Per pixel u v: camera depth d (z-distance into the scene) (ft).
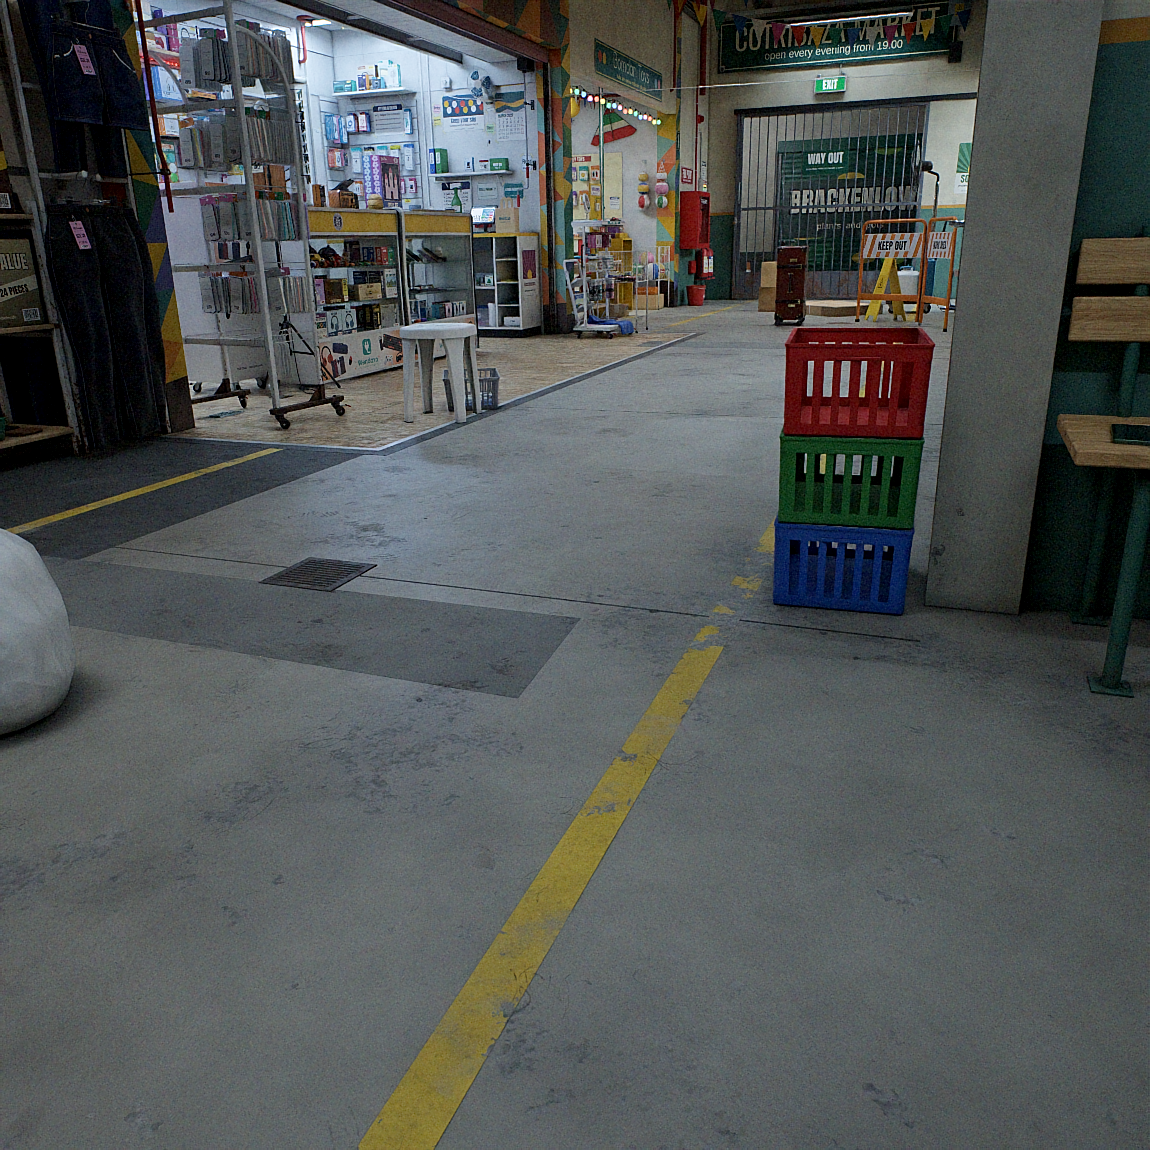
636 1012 3.483
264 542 9.211
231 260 18.288
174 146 24.160
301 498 10.813
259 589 7.930
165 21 13.685
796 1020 3.431
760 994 3.553
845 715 5.613
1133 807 4.652
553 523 9.615
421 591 7.800
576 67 28.451
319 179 29.795
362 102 29.903
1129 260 6.135
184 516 10.186
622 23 31.707
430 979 3.663
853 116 48.533
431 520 9.821
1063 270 6.244
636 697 5.896
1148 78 5.928
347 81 29.142
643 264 29.734
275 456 13.056
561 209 28.663
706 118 42.831
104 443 13.107
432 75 28.812
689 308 39.973
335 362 19.782
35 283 12.573
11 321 12.323
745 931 3.879
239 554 8.863
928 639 6.643
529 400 17.233
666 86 36.863
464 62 28.342
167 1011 3.538
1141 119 6.005
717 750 5.261
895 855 4.333
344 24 22.966
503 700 5.897
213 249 17.826
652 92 35.258
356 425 15.211
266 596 7.766
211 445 13.902
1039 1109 3.060
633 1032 3.395
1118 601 5.678
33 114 13.697
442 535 9.301
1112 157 6.119
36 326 12.549
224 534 9.502
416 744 5.399
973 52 38.744
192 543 9.233
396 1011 3.514
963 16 36.872
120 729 5.648
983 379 6.617
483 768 5.135
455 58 27.977
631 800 4.803
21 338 14.078
